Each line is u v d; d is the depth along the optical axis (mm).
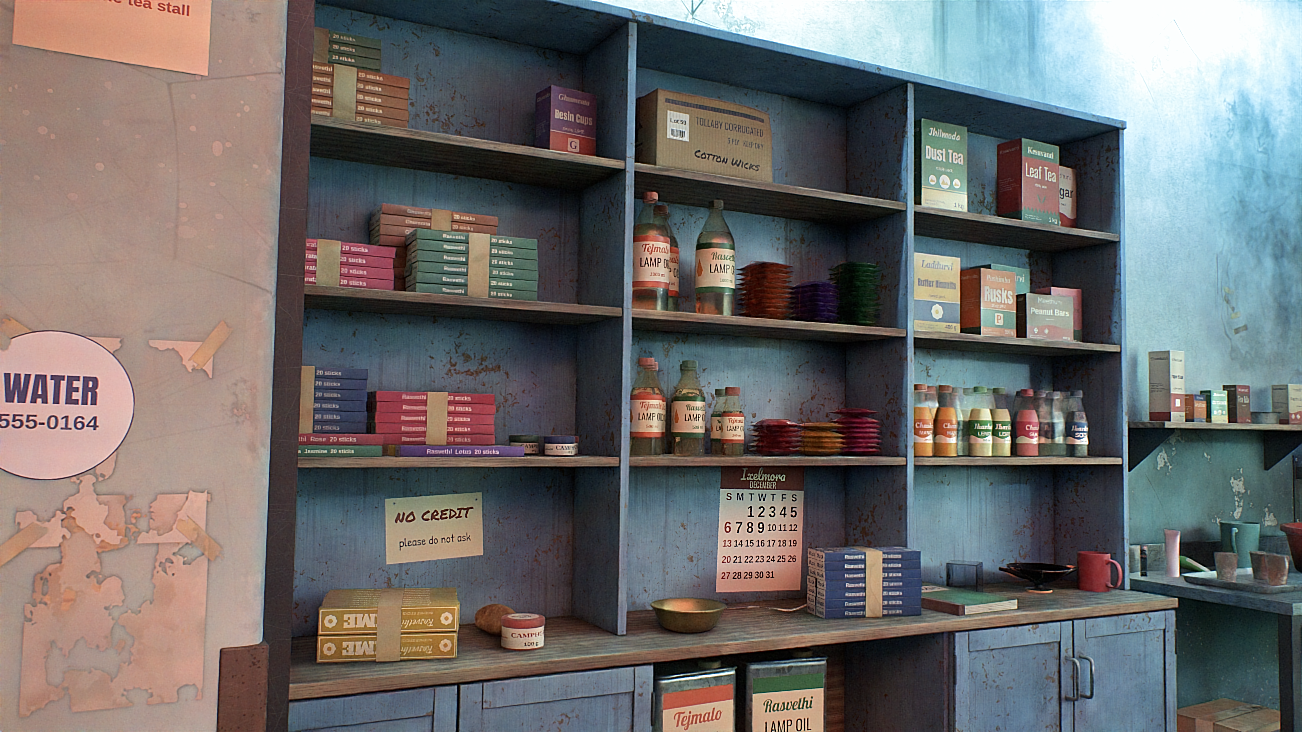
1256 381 3439
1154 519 3166
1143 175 3220
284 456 895
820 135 2627
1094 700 2468
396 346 2096
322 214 2040
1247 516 3381
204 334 741
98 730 698
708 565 2412
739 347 2481
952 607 2335
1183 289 3284
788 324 2275
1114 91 3175
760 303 2307
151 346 725
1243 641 3340
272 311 770
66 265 703
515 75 2245
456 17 2117
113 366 712
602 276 2178
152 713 714
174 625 722
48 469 691
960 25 2885
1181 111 3323
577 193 2301
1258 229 3485
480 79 2207
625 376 2077
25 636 681
